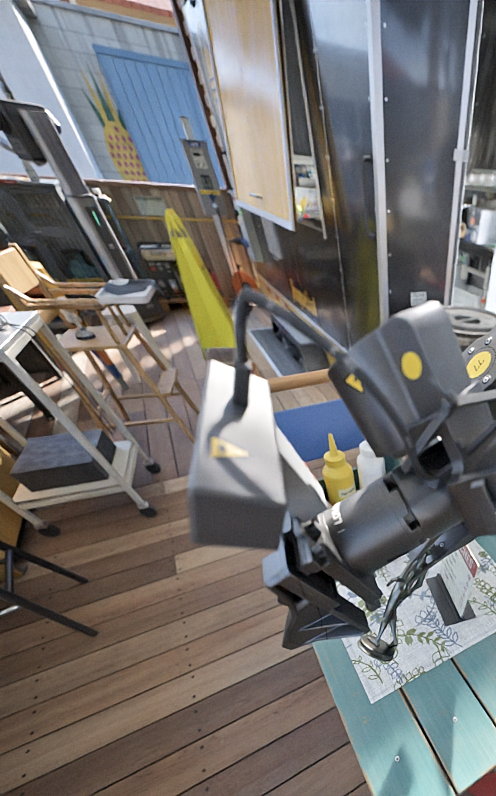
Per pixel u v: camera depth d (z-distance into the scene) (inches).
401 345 5.40
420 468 6.00
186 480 72.73
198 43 105.22
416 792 15.07
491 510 5.73
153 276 141.02
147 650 47.36
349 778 38.96
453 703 17.76
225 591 54.70
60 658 45.82
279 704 43.79
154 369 108.91
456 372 6.04
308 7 53.36
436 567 23.88
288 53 119.54
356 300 79.25
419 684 18.30
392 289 68.24
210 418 4.80
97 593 52.87
